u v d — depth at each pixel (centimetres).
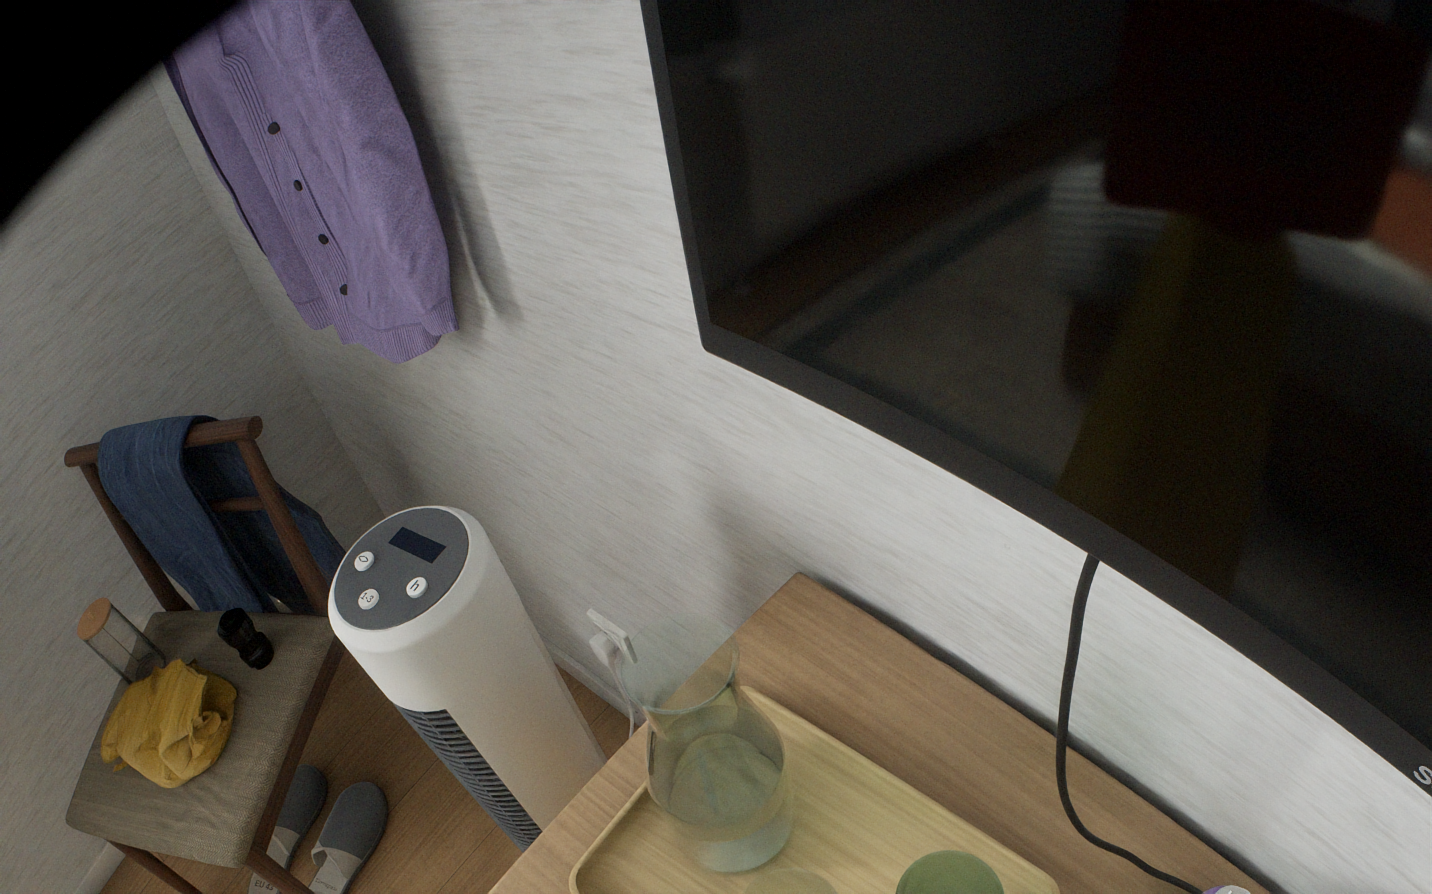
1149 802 79.0
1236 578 30.1
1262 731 61.3
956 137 21.4
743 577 95.4
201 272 102.0
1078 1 15.1
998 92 19.2
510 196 60.5
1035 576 64.9
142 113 69.4
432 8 41.9
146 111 69.8
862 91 21.4
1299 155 15.9
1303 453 23.9
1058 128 19.3
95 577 122.5
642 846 74.4
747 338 35.9
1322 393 21.7
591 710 169.4
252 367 124.7
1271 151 16.3
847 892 73.0
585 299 68.6
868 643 80.3
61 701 129.7
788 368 36.2
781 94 22.9
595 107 46.7
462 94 50.6
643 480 91.2
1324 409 22.1
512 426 99.7
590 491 101.6
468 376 95.2
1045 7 15.8
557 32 41.0
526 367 85.2
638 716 162.7
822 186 26.0
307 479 152.8
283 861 159.9
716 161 27.3
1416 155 13.8
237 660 121.5
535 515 119.3
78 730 136.9
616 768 77.2
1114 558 33.7
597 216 57.7
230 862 112.5
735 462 77.5
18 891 139.8
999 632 73.8
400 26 44.8
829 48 20.3
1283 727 59.4
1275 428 23.9
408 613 67.3
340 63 42.7
